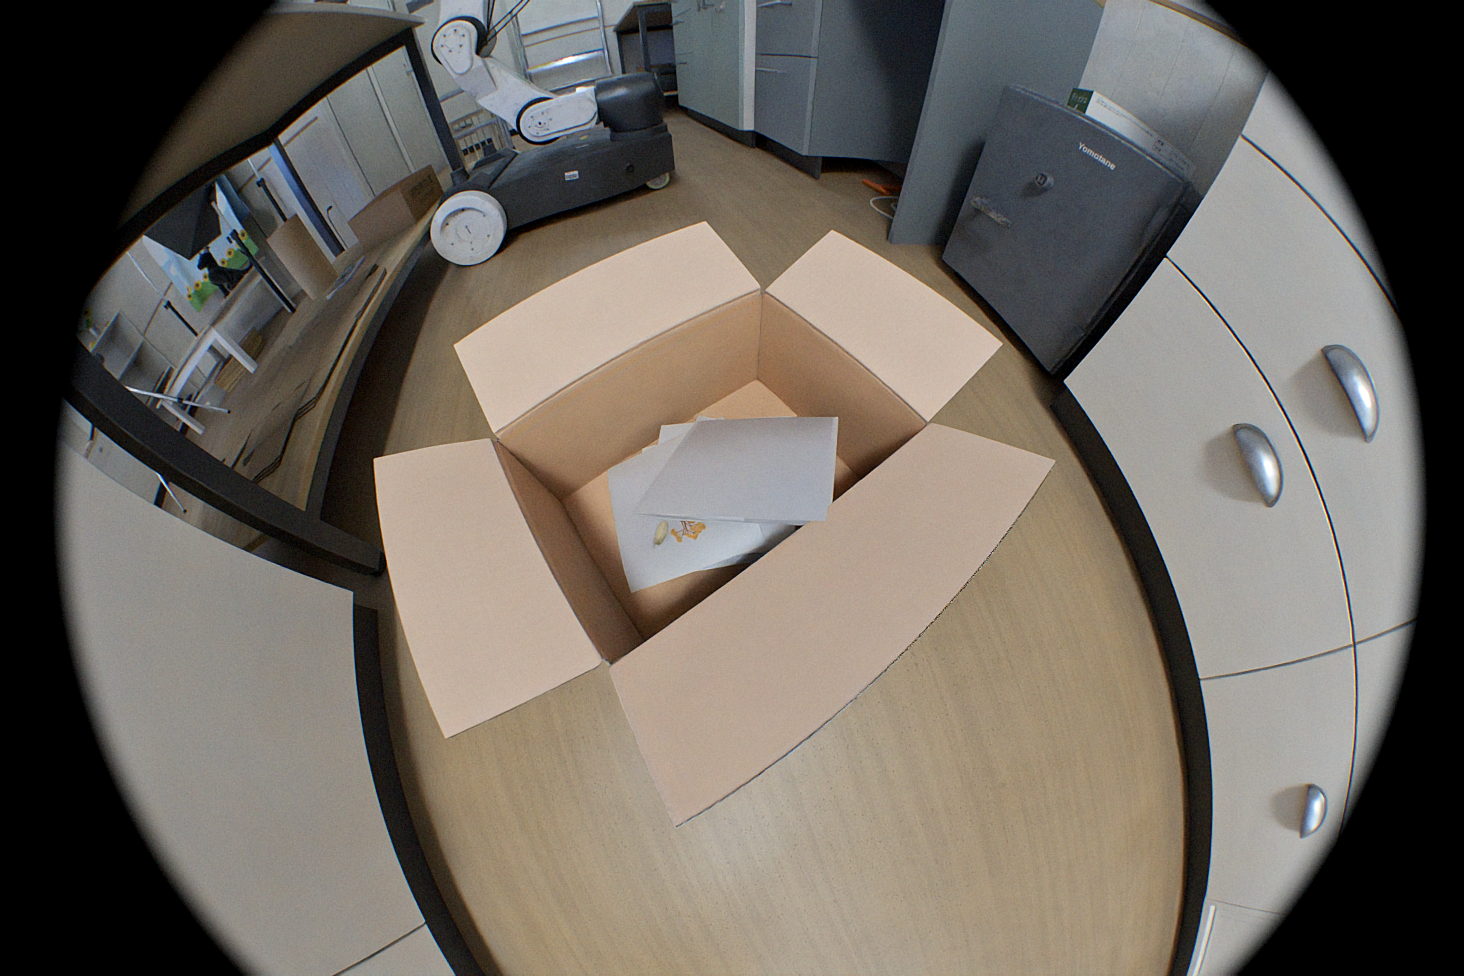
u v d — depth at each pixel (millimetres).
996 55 239
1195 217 115
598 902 229
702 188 803
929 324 285
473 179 536
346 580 364
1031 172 319
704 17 640
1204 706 216
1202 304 158
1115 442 345
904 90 577
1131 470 328
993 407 480
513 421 282
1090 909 156
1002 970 143
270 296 870
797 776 299
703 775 134
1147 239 207
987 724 308
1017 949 158
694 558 355
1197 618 233
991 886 218
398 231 566
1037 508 412
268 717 113
